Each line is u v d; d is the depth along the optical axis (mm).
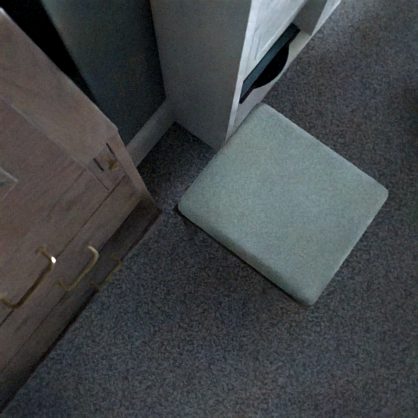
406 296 1255
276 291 1029
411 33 1423
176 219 1282
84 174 564
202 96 1027
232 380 1198
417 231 1293
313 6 1188
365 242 1283
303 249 797
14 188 474
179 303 1235
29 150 470
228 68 823
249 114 853
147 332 1217
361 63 1397
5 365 854
